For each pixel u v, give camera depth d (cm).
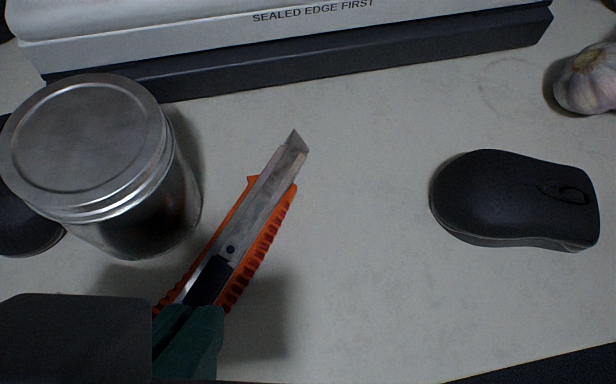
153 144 18.8
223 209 27.5
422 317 24.8
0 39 32.8
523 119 31.0
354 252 26.4
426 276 25.8
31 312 8.5
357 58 30.5
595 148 30.0
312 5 26.9
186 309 17.9
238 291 24.7
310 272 25.8
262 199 26.7
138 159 18.4
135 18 24.9
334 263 26.1
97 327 7.9
